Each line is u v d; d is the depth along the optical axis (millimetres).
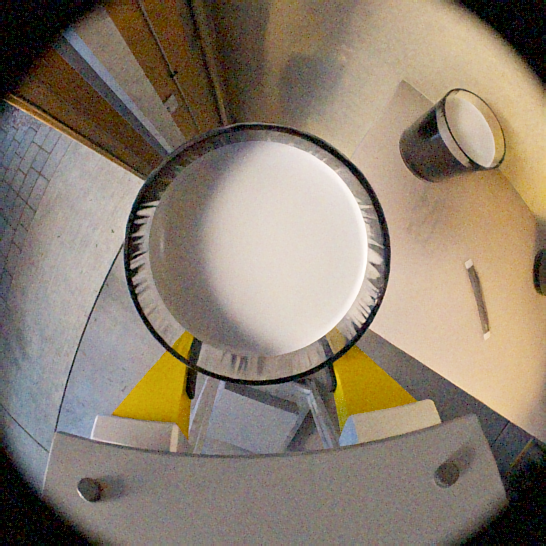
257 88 514
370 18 209
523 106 177
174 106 414
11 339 1160
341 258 99
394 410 79
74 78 194
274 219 95
